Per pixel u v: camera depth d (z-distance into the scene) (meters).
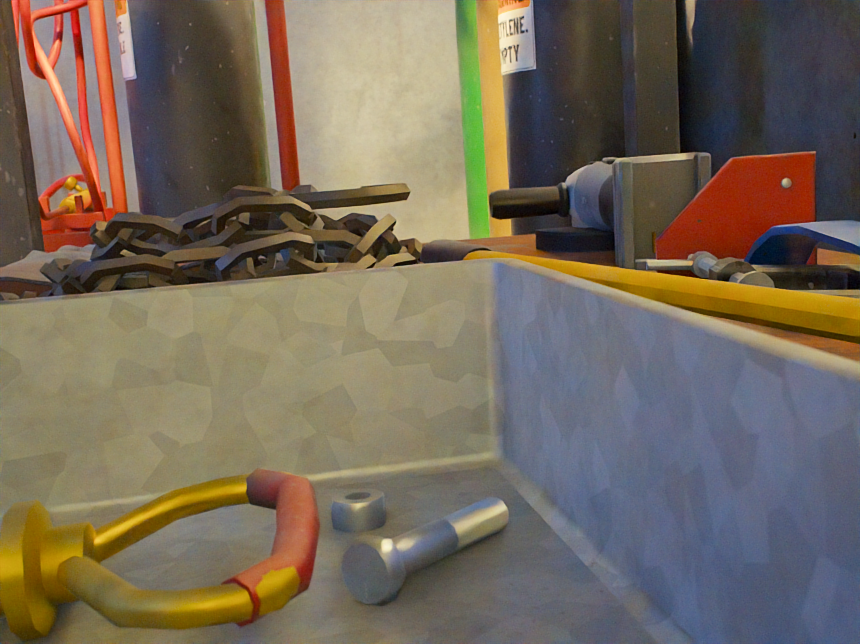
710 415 0.212
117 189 1.621
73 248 1.170
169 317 0.350
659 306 0.241
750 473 0.197
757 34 1.335
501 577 0.274
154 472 0.353
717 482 0.211
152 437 0.352
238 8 1.478
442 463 0.369
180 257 0.570
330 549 0.302
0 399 0.343
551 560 0.283
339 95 2.140
